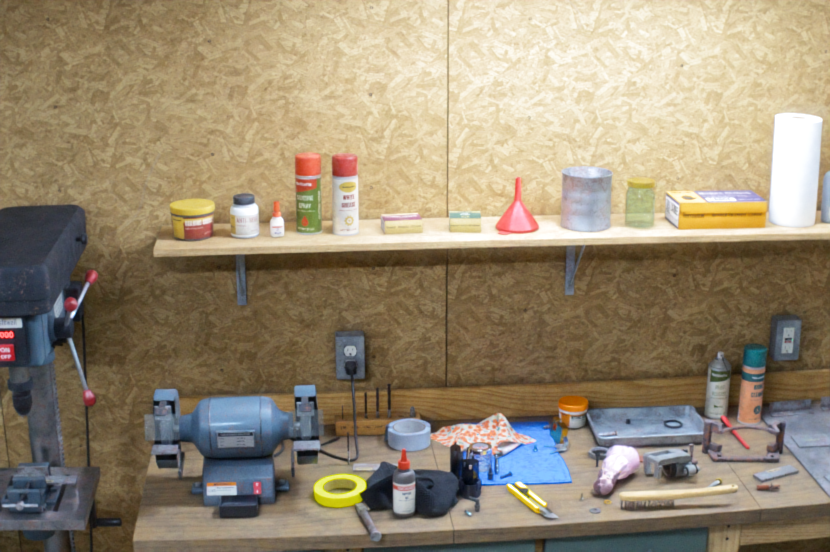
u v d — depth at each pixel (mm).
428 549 2922
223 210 3271
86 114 3162
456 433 3356
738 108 3330
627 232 3190
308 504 2991
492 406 3478
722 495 3017
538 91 3264
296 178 3139
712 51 3278
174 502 2989
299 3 3138
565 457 3242
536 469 3166
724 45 3276
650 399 3522
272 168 3253
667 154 3347
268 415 2964
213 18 3127
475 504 2953
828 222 3284
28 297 2667
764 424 3423
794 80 3322
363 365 3380
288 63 3180
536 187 3338
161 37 3127
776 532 3028
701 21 3252
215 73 3168
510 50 3226
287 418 3002
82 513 2857
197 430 2948
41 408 3054
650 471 3109
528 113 3278
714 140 3349
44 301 2683
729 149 3360
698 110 3321
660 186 3371
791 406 3487
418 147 3276
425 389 3451
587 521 2905
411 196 3311
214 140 3217
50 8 3075
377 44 3188
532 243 3132
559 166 3327
